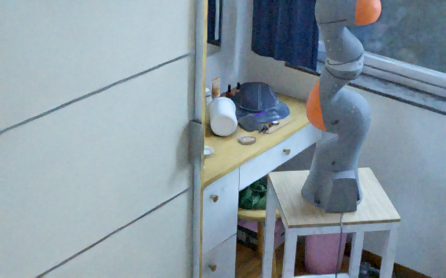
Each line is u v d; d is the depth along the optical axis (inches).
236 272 149.32
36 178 85.43
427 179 137.44
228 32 145.63
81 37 84.53
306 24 137.85
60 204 89.68
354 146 116.16
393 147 139.73
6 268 85.69
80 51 85.05
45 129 84.36
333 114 114.21
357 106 113.86
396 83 139.67
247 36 150.91
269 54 145.44
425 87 136.53
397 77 139.42
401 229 144.52
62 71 83.82
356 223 116.90
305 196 121.68
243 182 129.73
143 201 101.89
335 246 145.44
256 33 144.71
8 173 81.94
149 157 100.18
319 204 119.90
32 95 81.43
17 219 84.92
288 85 149.88
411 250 144.64
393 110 137.18
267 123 137.89
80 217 93.08
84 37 84.88
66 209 90.73
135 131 96.47
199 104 103.97
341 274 140.40
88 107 88.66
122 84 92.04
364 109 114.42
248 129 135.49
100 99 89.84
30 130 82.66
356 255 137.63
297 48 139.78
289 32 140.72
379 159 142.48
